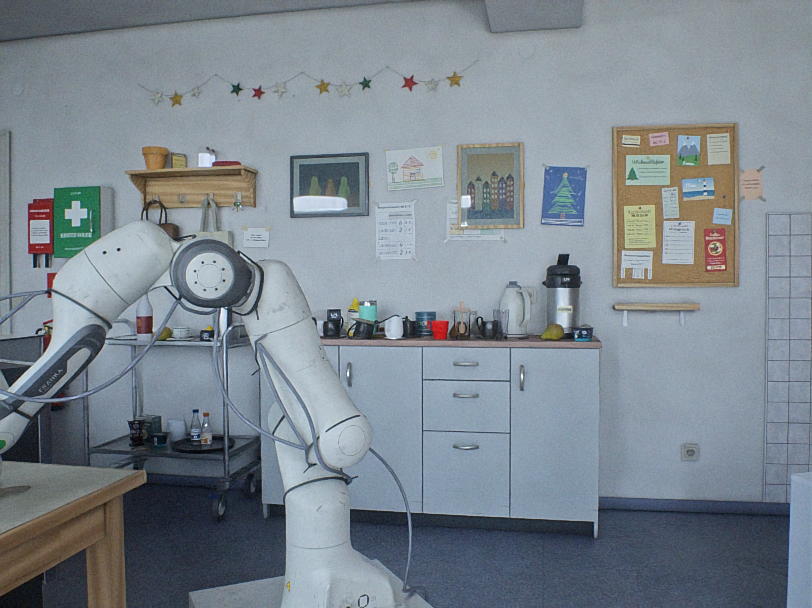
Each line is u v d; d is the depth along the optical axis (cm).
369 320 338.2
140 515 343.8
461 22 362.7
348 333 336.1
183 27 392.0
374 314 345.9
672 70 343.5
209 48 389.3
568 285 327.7
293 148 381.1
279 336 112.2
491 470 318.0
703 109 341.2
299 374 113.4
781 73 333.9
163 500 368.8
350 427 110.8
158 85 395.6
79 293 101.9
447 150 365.4
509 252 360.4
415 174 368.6
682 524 327.3
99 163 403.5
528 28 352.4
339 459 110.6
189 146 392.6
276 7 373.6
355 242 375.6
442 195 366.3
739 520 330.9
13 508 120.5
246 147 386.2
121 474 144.0
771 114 335.2
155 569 277.0
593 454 309.4
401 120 369.6
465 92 363.0
